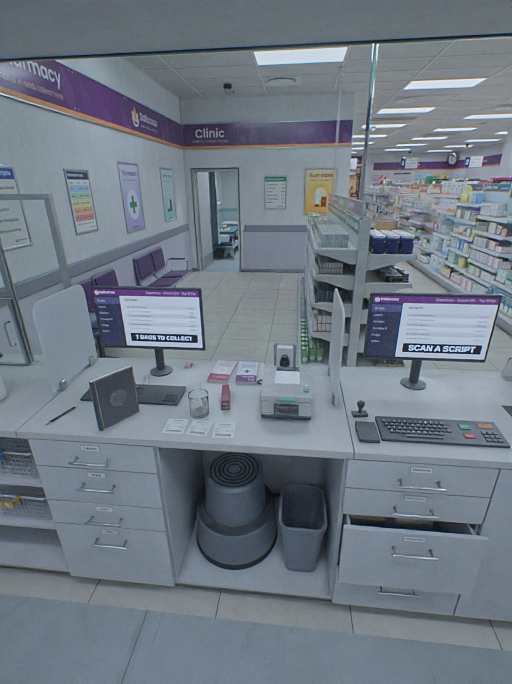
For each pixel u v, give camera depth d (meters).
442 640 1.533
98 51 1.343
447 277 6.597
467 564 1.322
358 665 1.457
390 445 1.285
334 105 6.705
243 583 1.645
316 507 1.797
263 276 7.684
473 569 1.328
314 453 1.273
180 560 1.699
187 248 7.785
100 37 1.218
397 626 1.584
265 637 1.550
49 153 3.400
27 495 1.805
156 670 1.449
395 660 1.471
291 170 7.204
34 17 1.069
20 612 1.652
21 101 3.032
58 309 1.609
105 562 1.635
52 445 1.392
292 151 7.072
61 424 1.419
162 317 1.622
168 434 1.355
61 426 1.407
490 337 1.479
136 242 5.264
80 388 1.672
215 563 1.713
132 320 1.644
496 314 1.440
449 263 6.600
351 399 1.562
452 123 10.271
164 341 1.668
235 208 11.215
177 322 1.624
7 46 1.286
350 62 5.024
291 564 1.675
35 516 1.672
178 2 0.992
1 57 1.393
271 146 7.060
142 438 1.335
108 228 4.506
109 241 4.540
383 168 20.457
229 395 1.585
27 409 1.518
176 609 1.657
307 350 3.440
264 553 1.742
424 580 1.377
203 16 1.076
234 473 1.694
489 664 1.455
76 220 3.838
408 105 7.832
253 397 1.585
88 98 3.959
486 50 4.623
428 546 1.308
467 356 1.520
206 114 6.983
